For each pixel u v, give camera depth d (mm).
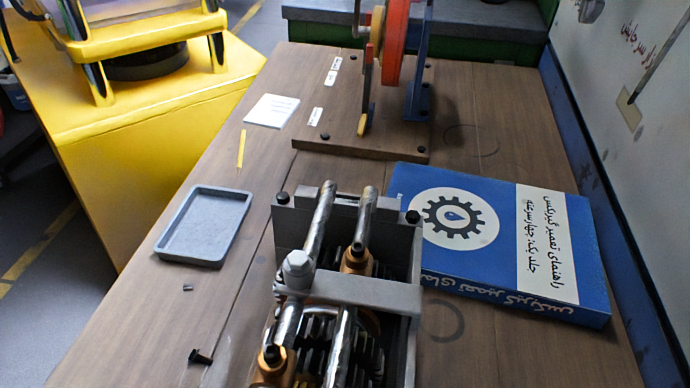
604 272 599
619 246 574
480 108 904
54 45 1320
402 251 369
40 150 2043
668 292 437
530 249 582
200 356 482
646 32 548
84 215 1749
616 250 580
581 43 750
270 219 652
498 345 515
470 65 1047
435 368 491
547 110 906
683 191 436
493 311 553
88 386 465
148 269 578
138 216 1284
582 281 547
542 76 1000
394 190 660
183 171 1296
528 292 532
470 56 1093
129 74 1192
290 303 276
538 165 769
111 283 1517
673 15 497
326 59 1046
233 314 532
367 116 789
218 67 1244
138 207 1267
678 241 433
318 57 1052
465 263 561
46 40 1376
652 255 470
